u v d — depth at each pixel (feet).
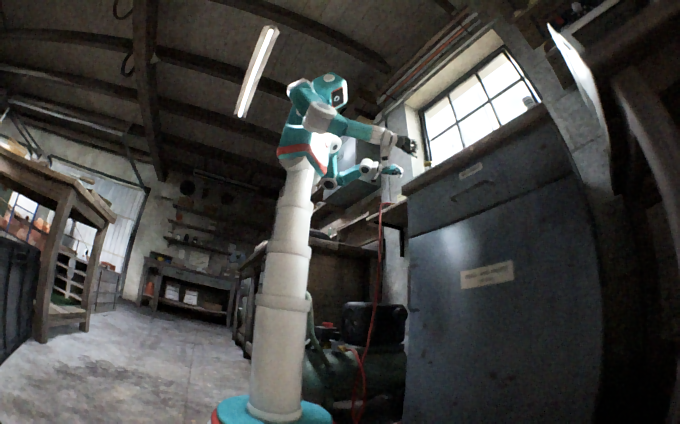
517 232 1.325
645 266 0.929
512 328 1.140
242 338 6.059
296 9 5.584
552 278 1.022
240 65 7.418
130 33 5.224
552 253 1.067
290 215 2.383
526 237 1.257
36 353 0.887
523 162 1.387
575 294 0.859
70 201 2.187
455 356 1.414
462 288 1.585
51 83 5.604
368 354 2.905
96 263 3.286
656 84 0.326
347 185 5.855
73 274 3.907
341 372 2.500
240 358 5.231
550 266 1.056
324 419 1.674
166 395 1.996
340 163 6.403
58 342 1.554
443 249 1.859
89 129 9.641
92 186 10.277
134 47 4.786
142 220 11.653
